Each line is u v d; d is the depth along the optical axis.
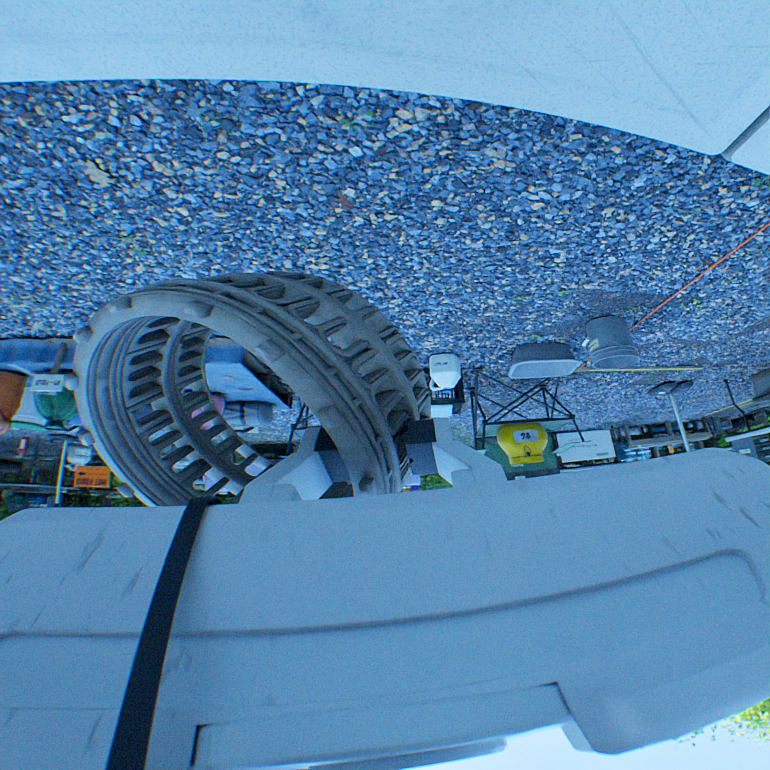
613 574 0.068
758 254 1.536
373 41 0.104
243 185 0.778
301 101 0.601
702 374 3.489
